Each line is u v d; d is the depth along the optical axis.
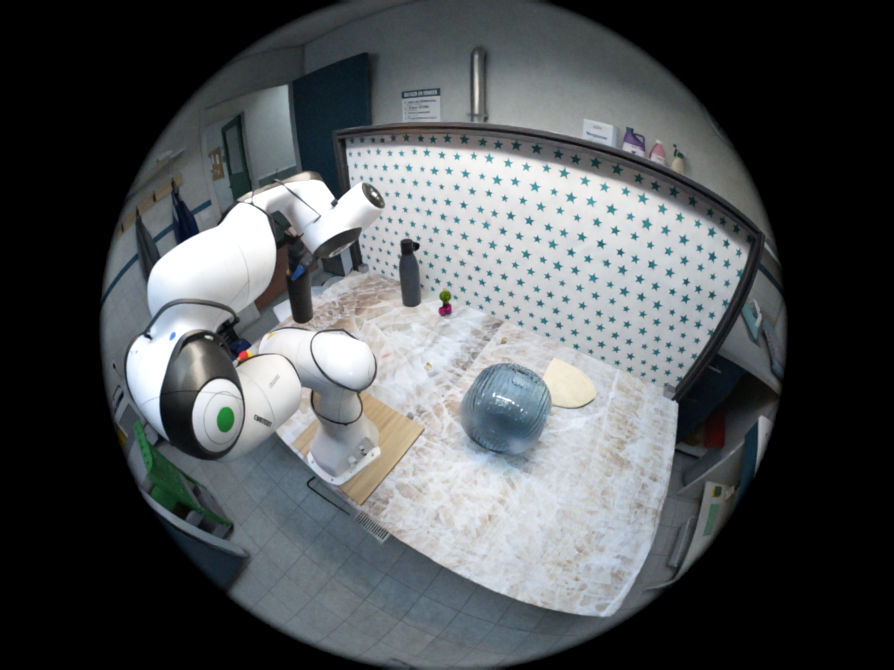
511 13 0.736
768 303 0.824
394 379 0.917
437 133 0.741
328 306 1.202
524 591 0.434
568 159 0.625
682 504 1.032
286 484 1.297
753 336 0.813
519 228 0.846
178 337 0.174
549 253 0.838
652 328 0.752
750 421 0.893
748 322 0.874
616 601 0.337
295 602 0.756
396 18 0.979
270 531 1.063
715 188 0.821
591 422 0.773
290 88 1.584
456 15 0.868
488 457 0.718
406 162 0.908
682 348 0.709
